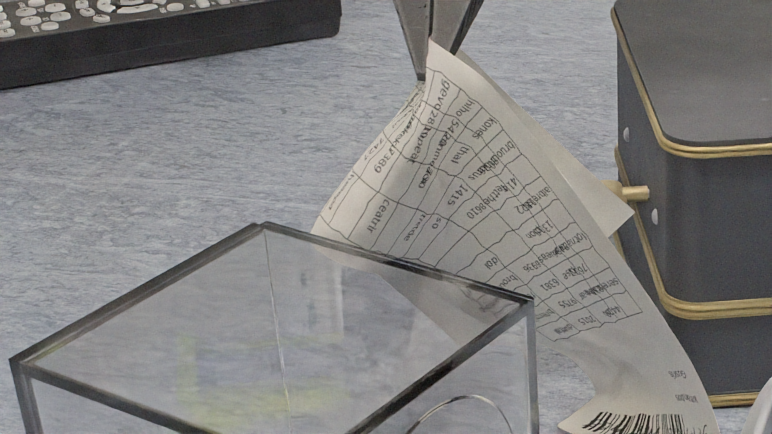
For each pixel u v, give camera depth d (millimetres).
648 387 446
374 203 407
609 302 423
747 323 450
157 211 576
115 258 546
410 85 674
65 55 676
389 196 407
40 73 676
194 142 627
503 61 696
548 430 454
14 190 593
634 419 451
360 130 635
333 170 604
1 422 462
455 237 431
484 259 435
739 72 459
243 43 707
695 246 436
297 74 686
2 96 670
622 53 503
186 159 614
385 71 688
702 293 443
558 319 443
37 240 558
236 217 571
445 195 419
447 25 403
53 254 549
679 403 433
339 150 619
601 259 413
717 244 436
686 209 431
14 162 614
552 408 464
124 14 688
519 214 420
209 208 578
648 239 477
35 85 680
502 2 760
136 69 694
